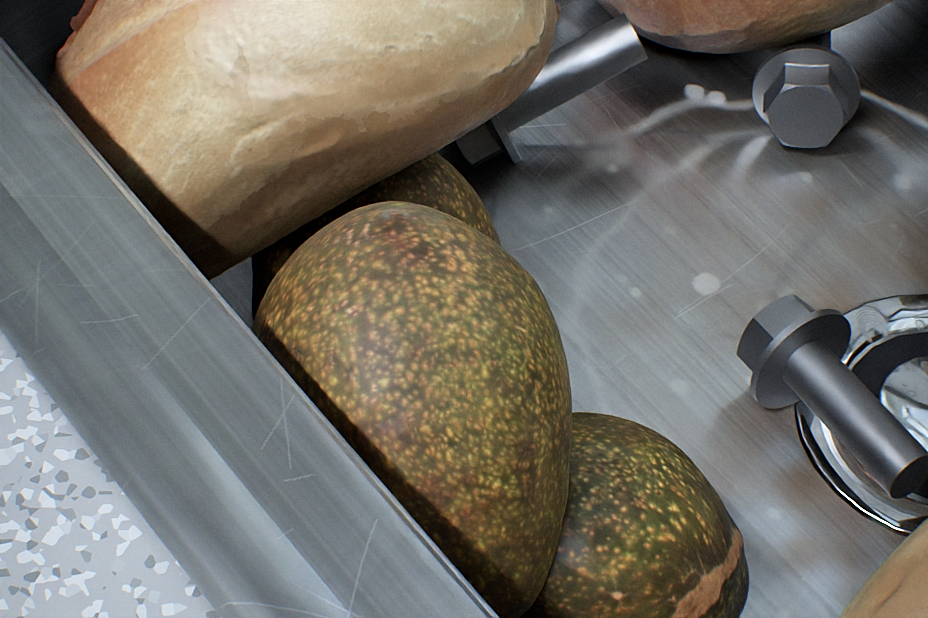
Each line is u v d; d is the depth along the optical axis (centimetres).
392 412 42.0
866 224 64.2
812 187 65.1
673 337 61.1
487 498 42.8
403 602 35.3
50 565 35.7
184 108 47.7
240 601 35.1
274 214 49.9
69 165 41.2
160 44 47.8
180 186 48.3
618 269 62.6
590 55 63.1
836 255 63.4
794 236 63.8
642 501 48.0
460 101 49.0
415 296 42.4
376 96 47.8
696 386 60.0
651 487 48.4
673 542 48.0
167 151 48.0
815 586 55.9
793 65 64.4
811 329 57.4
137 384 37.8
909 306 62.1
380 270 42.6
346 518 36.4
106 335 38.5
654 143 65.9
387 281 42.5
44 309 38.7
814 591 55.8
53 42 58.1
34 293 38.9
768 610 55.4
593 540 47.1
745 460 58.4
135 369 38.1
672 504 48.5
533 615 47.4
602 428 49.5
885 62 68.8
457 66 48.4
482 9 48.6
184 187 48.3
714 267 62.8
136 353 38.4
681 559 48.2
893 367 60.7
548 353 43.8
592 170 65.1
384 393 42.0
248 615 34.9
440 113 48.9
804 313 57.9
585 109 66.7
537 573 44.6
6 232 39.8
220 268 51.7
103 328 38.6
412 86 48.0
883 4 64.4
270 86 47.3
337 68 47.3
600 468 48.1
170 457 36.8
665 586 47.8
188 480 36.5
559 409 44.0
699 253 63.1
